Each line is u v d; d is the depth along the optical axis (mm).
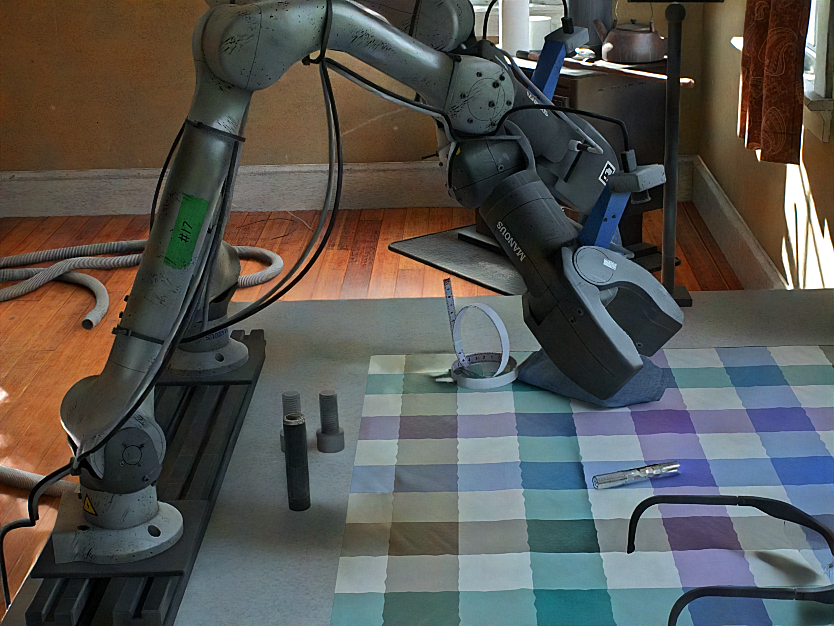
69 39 5503
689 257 4919
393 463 1503
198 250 1214
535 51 4926
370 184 5634
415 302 2003
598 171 1579
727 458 1488
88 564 1225
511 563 1292
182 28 5475
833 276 3519
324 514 1400
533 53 4748
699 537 1326
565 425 1582
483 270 4814
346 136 5595
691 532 1337
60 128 5620
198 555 1329
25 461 3503
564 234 1283
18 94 5580
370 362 1785
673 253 1945
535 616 1205
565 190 1552
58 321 4494
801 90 3447
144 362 1213
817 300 1956
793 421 1570
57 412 3791
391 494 1434
